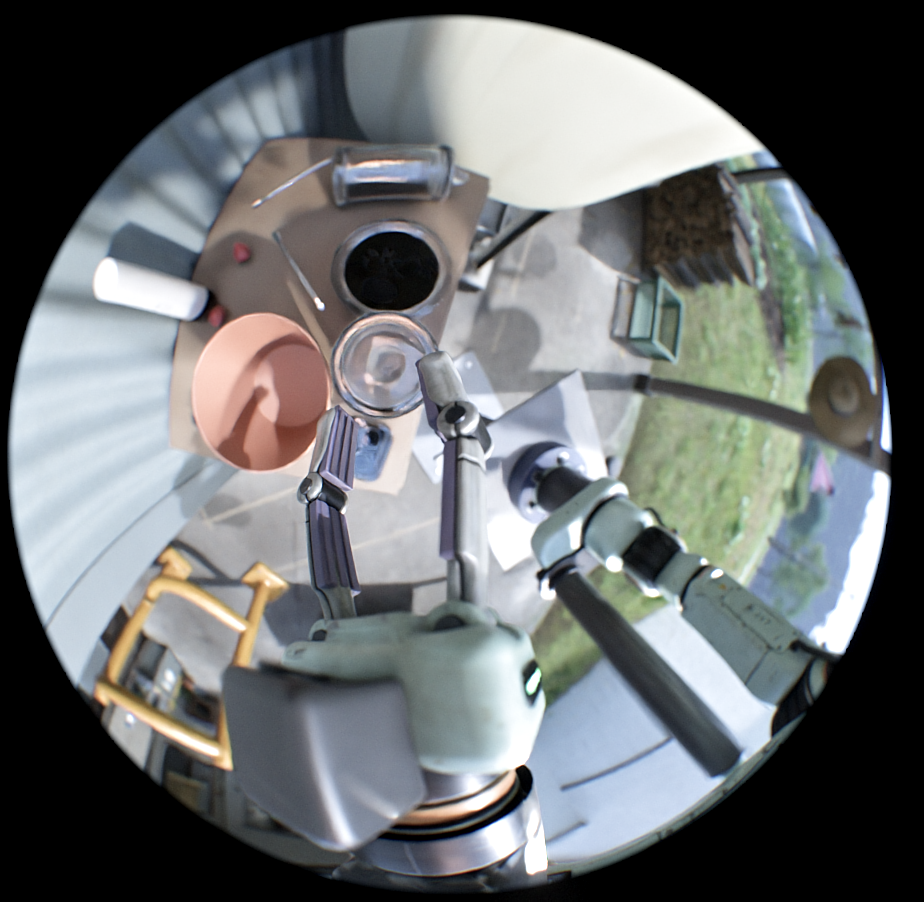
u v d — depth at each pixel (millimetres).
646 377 1334
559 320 1160
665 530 251
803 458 6356
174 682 902
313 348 246
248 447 214
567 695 3233
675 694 125
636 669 180
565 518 344
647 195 929
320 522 74
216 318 200
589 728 2446
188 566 982
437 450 1192
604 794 1219
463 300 1024
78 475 77
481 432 72
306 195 193
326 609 59
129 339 126
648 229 1025
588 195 279
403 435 331
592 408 1374
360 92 105
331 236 227
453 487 60
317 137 228
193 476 324
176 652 1113
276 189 172
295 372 268
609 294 1182
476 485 62
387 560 1322
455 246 269
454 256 274
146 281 85
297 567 1198
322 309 256
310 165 172
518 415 469
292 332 205
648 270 1141
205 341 220
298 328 176
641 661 183
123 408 145
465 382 1129
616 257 1115
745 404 717
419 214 243
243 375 228
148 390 189
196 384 156
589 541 336
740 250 487
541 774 2353
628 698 2207
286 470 302
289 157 155
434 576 1439
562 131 152
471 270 898
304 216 205
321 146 161
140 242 75
